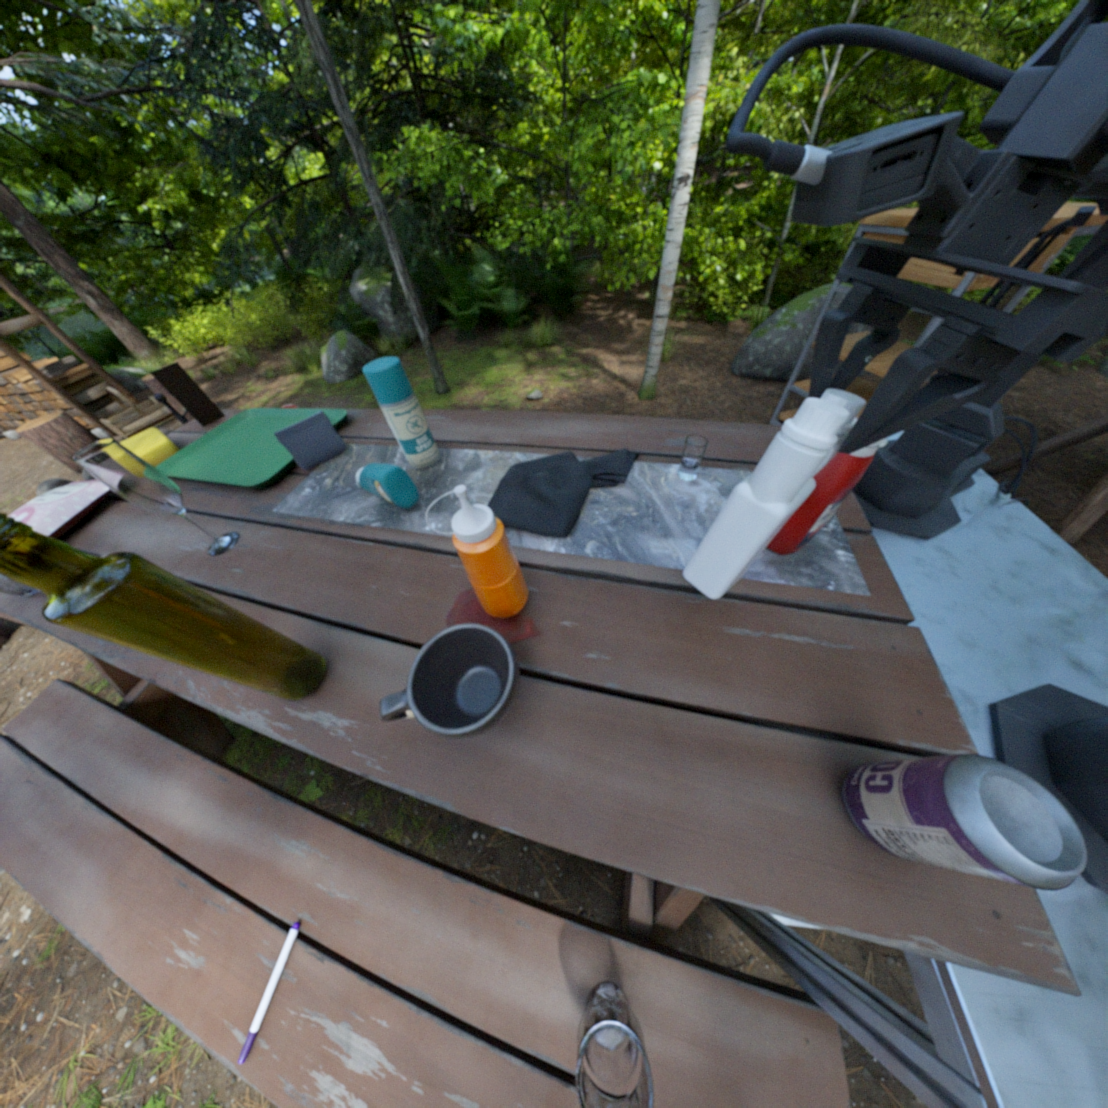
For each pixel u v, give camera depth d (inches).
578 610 15.74
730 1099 12.35
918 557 17.88
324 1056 14.04
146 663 15.86
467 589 17.14
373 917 17.34
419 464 24.15
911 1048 9.19
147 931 17.31
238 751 38.65
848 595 14.73
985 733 12.14
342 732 12.97
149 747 24.44
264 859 19.38
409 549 19.44
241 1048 14.29
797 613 14.45
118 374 144.16
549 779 11.36
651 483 21.16
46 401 106.67
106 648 16.70
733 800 10.39
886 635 13.31
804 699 12.13
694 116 45.36
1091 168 4.56
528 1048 13.86
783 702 12.15
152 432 31.37
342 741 12.74
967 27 61.50
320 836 20.03
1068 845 5.77
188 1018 15.00
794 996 14.15
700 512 19.09
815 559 16.19
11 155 153.59
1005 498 20.08
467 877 18.62
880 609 14.10
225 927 17.32
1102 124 3.83
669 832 10.04
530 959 15.83
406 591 17.42
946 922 7.94
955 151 4.76
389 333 138.21
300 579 18.70
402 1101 13.05
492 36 70.54
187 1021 14.93
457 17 68.94
